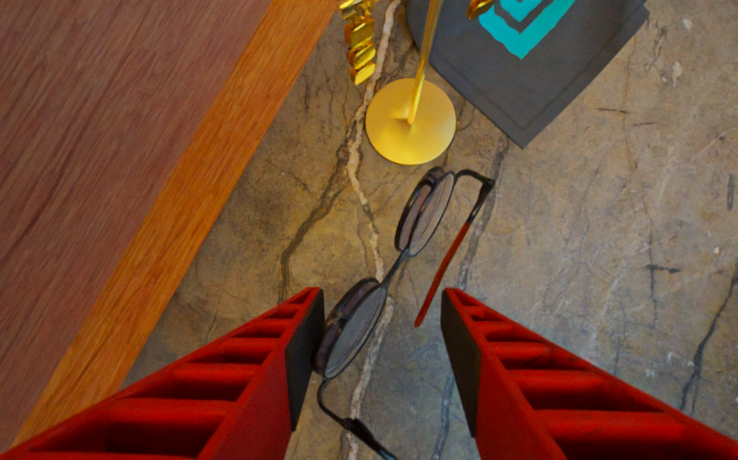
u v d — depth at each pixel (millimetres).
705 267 209
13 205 152
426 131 223
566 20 221
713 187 213
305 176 228
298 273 222
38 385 220
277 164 230
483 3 140
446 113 223
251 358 66
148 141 203
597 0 215
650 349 207
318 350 79
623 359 207
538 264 215
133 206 218
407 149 222
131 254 232
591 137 220
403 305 217
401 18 235
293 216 226
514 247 217
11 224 155
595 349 208
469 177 222
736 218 211
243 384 56
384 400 212
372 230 222
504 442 50
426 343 214
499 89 225
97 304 230
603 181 217
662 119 219
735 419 201
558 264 214
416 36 226
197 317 223
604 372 53
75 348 228
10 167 143
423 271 218
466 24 226
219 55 222
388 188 224
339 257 222
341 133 229
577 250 214
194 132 237
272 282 223
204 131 237
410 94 226
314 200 226
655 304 209
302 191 227
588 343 209
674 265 210
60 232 180
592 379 52
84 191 181
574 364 57
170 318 224
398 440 210
